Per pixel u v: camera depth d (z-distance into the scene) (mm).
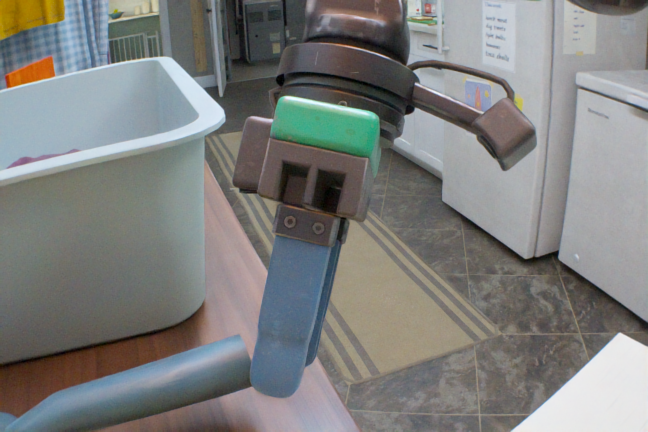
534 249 2275
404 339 1892
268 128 208
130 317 316
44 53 1133
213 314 351
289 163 182
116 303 307
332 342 1898
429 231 2635
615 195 1851
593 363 547
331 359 1812
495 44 2129
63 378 290
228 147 3978
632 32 2015
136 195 280
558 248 2323
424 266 2335
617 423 461
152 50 7814
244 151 209
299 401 277
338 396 280
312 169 180
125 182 274
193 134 272
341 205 179
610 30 1961
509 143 190
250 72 6909
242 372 243
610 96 1786
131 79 569
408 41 210
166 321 329
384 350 1843
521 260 2341
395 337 1904
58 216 266
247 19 7296
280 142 182
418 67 211
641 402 480
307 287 188
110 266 294
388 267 2342
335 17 198
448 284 2197
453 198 2734
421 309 2050
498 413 1533
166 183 286
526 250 2246
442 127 2960
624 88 1686
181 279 322
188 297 333
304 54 195
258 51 7543
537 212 2177
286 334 189
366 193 211
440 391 1645
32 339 294
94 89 556
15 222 256
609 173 1859
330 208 210
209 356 242
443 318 1990
